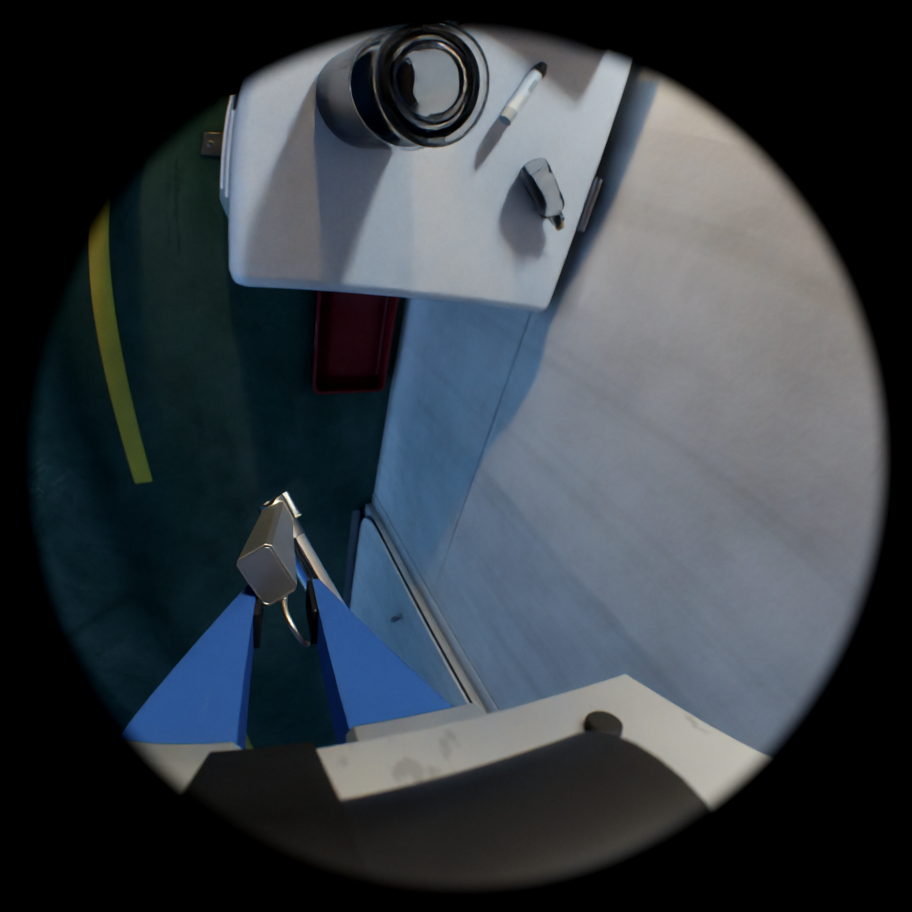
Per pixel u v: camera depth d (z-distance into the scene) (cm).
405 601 133.2
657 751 5.1
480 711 7.6
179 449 104.6
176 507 114.9
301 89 30.1
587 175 51.4
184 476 110.4
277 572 13.2
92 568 109.5
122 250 69.9
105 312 74.9
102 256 67.9
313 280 42.5
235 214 34.7
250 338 97.5
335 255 42.0
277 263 39.4
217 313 89.4
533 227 52.7
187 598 140.0
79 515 97.7
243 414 109.2
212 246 79.9
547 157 46.8
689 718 5.9
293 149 33.4
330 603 13.2
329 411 124.1
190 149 65.4
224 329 92.6
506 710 6.1
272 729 257.0
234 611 11.6
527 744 5.3
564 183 50.5
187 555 128.1
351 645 10.4
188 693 7.2
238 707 7.1
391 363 125.2
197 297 84.7
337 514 155.6
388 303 110.9
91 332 75.5
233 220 35.1
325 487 143.3
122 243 69.0
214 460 112.8
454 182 43.4
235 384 102.7
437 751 5.1
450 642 118.1
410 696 8.3
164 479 107.3
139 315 79.8
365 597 173.7
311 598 13.6
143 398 91.1
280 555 13.5
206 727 6.3
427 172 41.1
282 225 37.3
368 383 123.9
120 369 83.9
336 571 178.9
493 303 57.8
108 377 83.2
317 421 124.1
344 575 184.1
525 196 49.0
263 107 29.6
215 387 100.1
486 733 5.5
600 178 52.0
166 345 87.1
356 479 149.1
